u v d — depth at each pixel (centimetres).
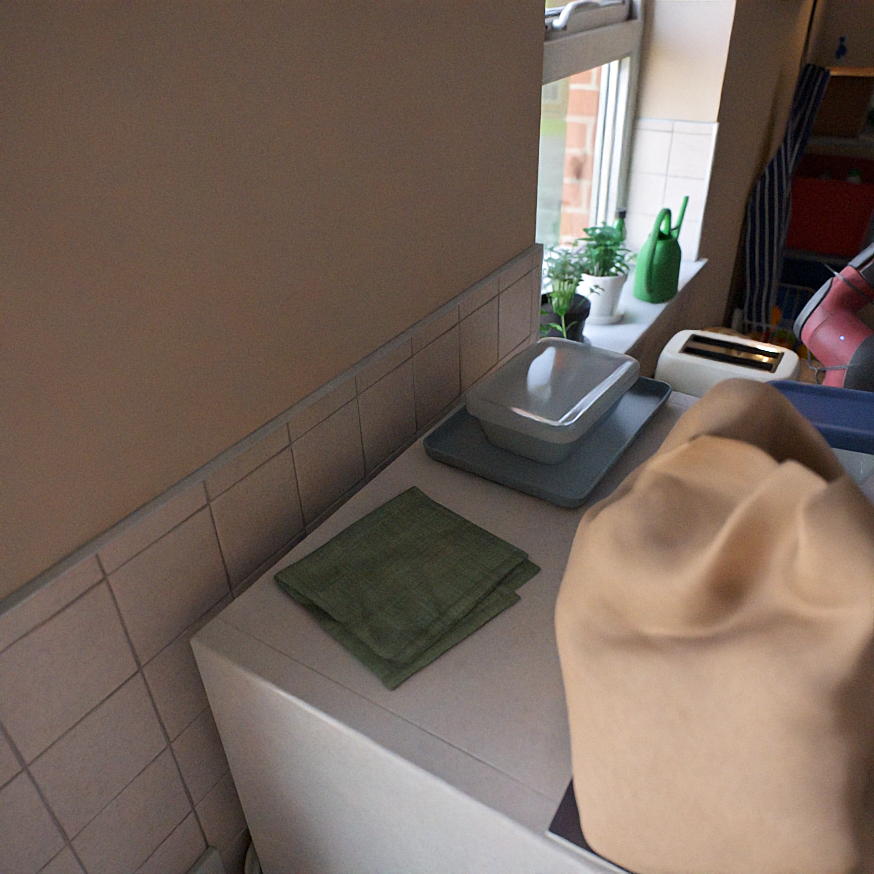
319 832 60.9
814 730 31.6
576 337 140.1
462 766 46.6
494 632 55.7
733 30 159.1
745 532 35.9
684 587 36.8
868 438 64.2
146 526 55.3
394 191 71.6
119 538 53.5
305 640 55.7
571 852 42.0
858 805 31.5
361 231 68.9
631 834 37.6
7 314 43.0
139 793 62.7
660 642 38.2
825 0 245.0
